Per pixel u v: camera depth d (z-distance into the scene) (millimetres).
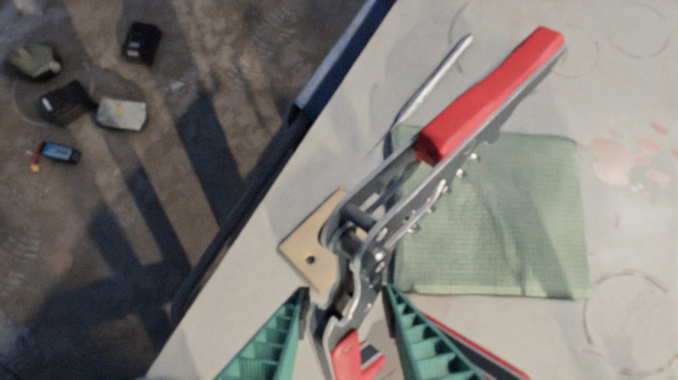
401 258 339
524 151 351
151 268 1110
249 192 428
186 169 1170
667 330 334
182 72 1235
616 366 328
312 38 1262
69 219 1138
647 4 400
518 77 164
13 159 1174
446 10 397
